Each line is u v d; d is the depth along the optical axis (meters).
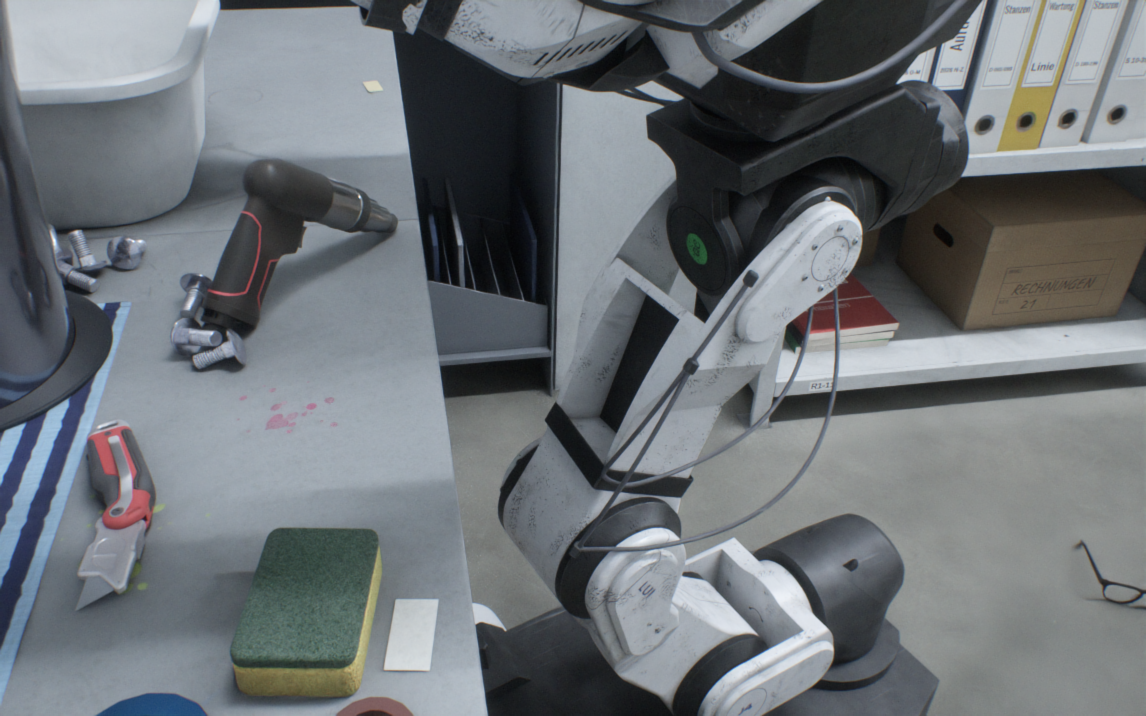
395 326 0.815
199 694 0.523
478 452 1.992
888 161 0.855
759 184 0.785
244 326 0.811
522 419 2.082
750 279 0.807
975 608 1.685
